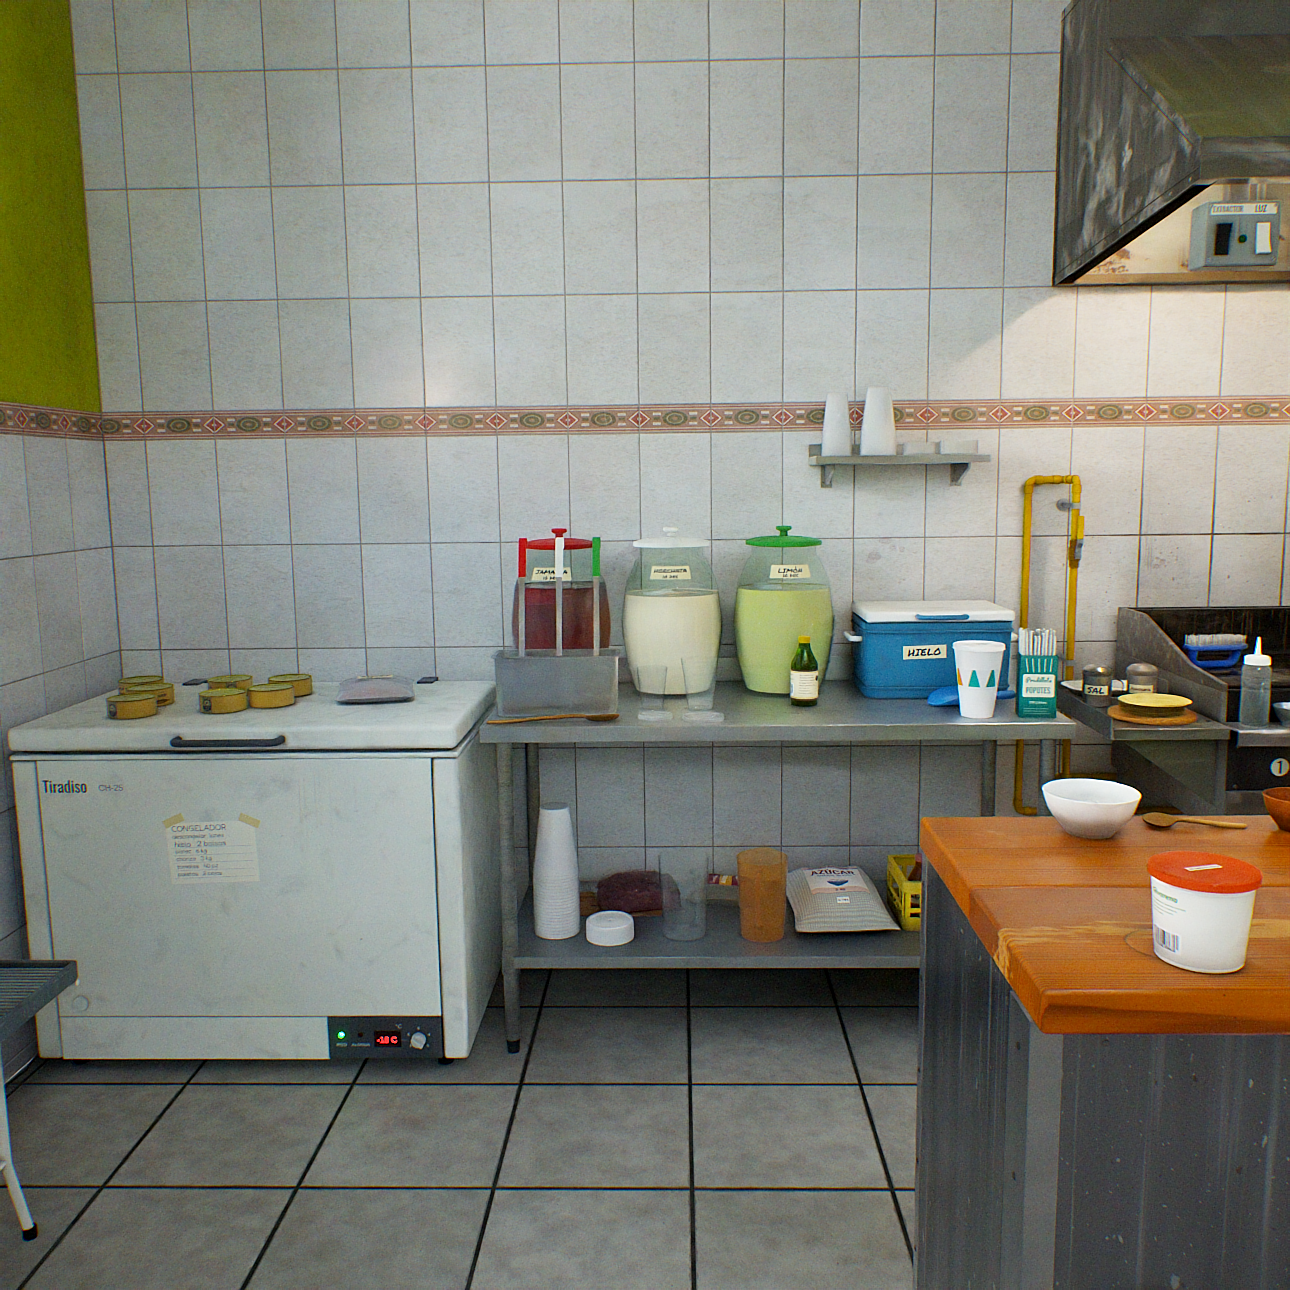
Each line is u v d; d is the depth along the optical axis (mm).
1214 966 1051
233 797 2651
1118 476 3166
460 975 2700
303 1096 2650
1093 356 3123
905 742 3287
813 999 3111
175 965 2713
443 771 2631
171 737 2629
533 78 3056
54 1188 2314
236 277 3148
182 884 2684
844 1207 2221
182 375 3190
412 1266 2069
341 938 2694
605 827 3344
